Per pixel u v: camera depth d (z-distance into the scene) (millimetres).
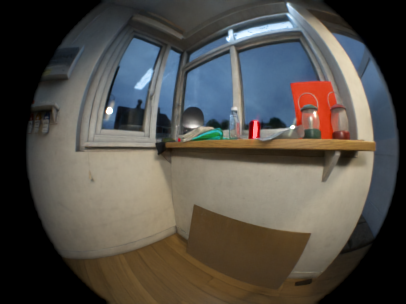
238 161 594
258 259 414
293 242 354
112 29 283
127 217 611
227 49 787
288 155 443
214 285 366
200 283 381
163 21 612
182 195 879
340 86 283
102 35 244
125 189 636
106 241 404
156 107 1002
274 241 416
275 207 465
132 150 694
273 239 423
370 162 148
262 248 433
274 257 371
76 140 367
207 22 734
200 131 550
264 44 637
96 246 309
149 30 675
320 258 222
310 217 347
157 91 987
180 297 233
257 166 532
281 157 462
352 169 233
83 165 396
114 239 468
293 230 389
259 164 526
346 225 190
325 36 175
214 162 686
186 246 771
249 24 654
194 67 1066
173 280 375
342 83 250
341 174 274
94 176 457
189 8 528
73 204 279
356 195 194
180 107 1148
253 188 541
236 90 761
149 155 805
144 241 664
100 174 495
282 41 535
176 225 969
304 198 383
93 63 321
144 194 755
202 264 572
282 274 283
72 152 328
